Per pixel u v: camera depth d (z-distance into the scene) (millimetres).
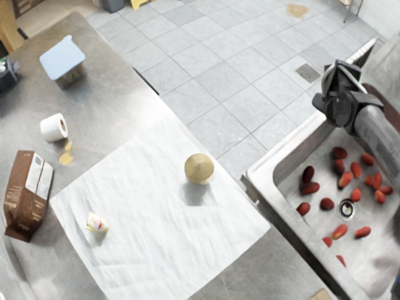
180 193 601
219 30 2196
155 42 2144
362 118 319
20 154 532
